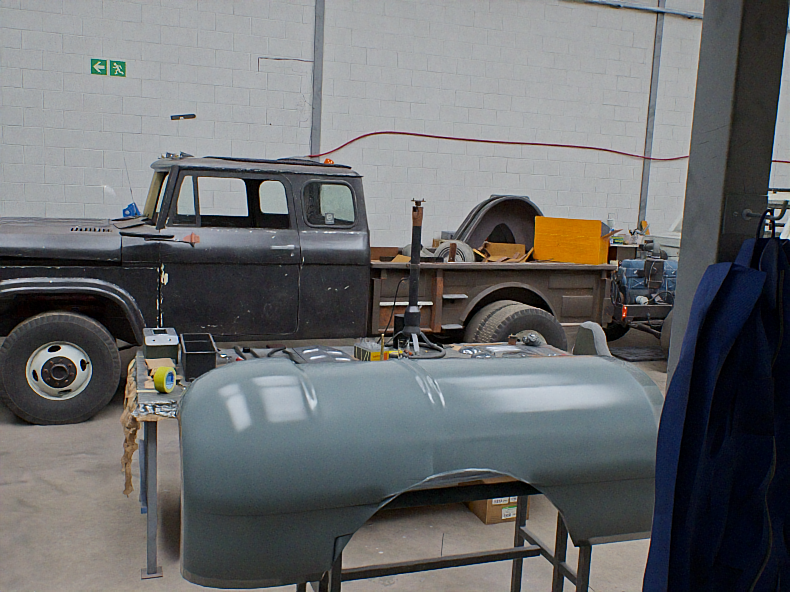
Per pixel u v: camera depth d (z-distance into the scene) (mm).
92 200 8411
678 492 1208
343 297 5828
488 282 6564
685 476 1196
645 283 8023
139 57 8353
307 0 8850
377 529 3866
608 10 10152
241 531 2049
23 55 7983
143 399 3189
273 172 5630
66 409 5228
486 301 6826
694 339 1181
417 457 2189
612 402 2459
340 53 9068
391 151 9454
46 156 8196
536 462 2314
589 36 10117
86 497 4082
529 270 6694
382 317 6253
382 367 2439
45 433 5048
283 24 8802
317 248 5683
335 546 2128
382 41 9214
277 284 5624
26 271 5007
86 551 3499
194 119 8637
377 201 9492
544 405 2377
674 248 8851
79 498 4065
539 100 10016
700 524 1223
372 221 9509
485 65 9696
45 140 8169
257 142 8903
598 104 10315
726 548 1288
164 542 3621
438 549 3682
